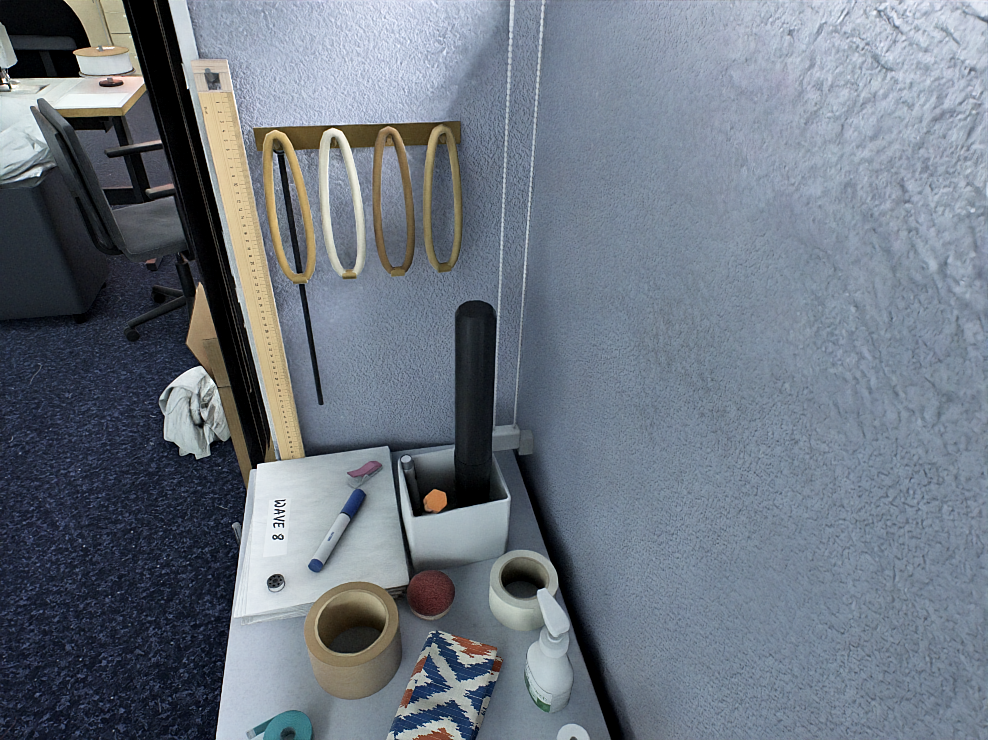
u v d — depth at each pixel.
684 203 0.460
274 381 0.894
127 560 1.739
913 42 0.264
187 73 0.669
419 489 0.901
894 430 0.294
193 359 2.493
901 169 0.276
